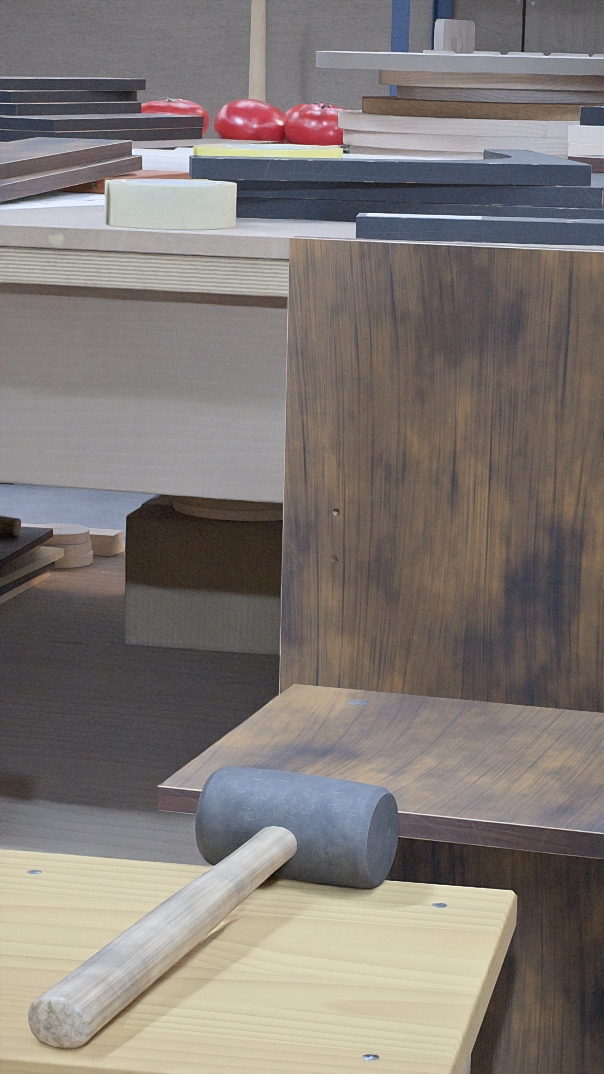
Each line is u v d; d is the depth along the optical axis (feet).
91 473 7.408
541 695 5.775
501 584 5.760
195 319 7.246
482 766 5.291
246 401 7.243
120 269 7.067
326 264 5.753
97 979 4.037
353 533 5.837
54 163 8.321
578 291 5.605
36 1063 3.945
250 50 17.218
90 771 8.769
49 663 10.262
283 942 4.474
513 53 17.534
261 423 7.241
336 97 18.206
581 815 4.970
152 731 9.293
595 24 17.621
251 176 7.373
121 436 7.364
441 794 5.087
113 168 8.658
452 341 5.701
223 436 7.278
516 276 5.638
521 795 5.093
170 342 7.277
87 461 7.406
